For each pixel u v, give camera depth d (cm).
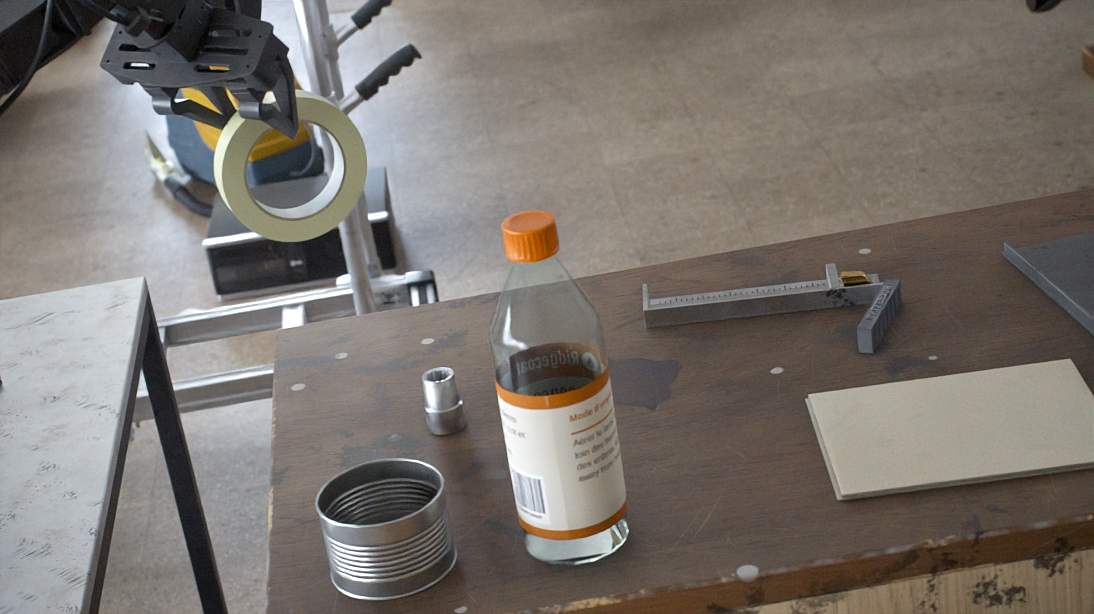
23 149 544.0
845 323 163.1
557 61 548.0
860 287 165.1
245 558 336.1
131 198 498.7
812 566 132.8
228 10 157.8
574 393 130.4
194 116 150.7
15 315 210.4
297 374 169.1
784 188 445.6
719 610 133.5
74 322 206.6
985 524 133.9
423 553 135.5
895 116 474.9
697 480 144.2
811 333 162.4
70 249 473.6
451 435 155.5
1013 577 134.9
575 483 133.1
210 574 228.8
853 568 133.1
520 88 532.2
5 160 537.9
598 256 426.8
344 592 137.3
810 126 477.1
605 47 552.8
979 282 166.4
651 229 435.7
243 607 322.6
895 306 162.9
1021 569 134.7
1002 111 467.8
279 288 432.2
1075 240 170.3
